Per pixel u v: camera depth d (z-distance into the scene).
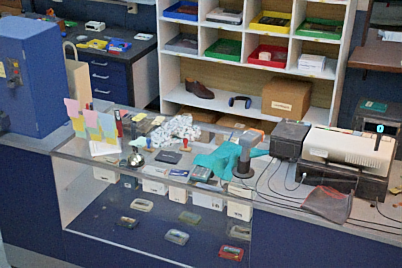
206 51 3.726
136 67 3.930
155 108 4.570
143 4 4.144
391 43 3.658
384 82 3.672
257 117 3.798
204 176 2.196
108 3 4.269
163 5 3.770
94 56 3.808
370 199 2.123
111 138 2.417
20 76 2.392
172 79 4.167
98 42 3.973
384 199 2.098
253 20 3.578
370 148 2.114
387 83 3.667
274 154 2.387
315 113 3.844
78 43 3.970
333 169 2.133
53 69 2.513
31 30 2.395
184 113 4.185
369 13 3.492
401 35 3.789
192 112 4.202
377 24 6.580
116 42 3.929
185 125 2.590
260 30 3.493
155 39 4.075
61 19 4.148
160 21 3.775
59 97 2.598
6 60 2.380
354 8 3.425
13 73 2.400
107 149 2.454
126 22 4.283
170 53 3.833
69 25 4.302
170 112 4.261
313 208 2.057
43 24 2.474
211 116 4.143
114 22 4.330
